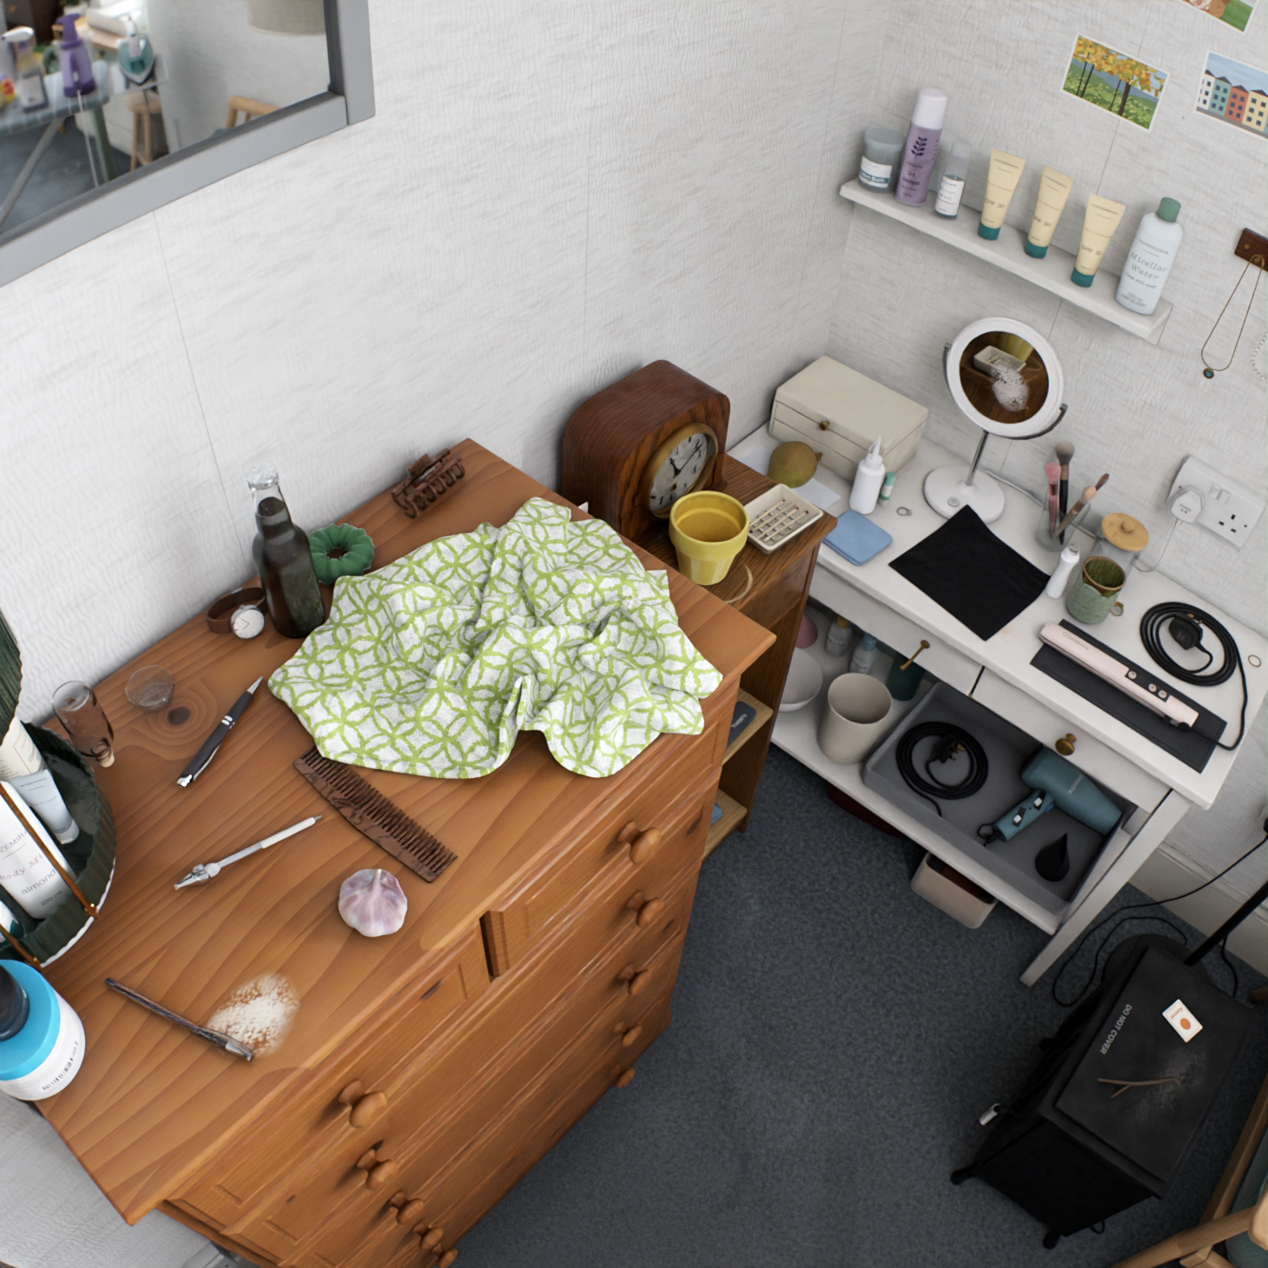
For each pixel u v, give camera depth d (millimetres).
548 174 1144
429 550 1092
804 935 2094
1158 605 1674
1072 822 2032
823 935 2095
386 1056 920
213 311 904
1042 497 1832
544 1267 1653
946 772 2099
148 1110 743
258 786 943
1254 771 1819
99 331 819
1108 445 1679
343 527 1123
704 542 1378
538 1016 1220
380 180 968
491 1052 1157
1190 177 1325
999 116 1471
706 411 1417
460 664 1006
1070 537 1774
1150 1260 1482
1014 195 1535
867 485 1726
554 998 1231
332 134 892
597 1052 1576
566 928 1116
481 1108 1258
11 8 578
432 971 901
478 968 977
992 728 2159
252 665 1032
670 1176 1772
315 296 989
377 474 1207
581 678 1027
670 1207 1735
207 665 1028
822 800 2302
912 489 1827
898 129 1600
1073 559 1610
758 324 1719
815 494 1803
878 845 2235
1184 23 1192
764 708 1907
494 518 1180
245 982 821
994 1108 1596
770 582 1480
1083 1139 1393
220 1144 736
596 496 1414
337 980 830
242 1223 883
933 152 1511
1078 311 1578
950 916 2131
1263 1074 1893
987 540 1754
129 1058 768
